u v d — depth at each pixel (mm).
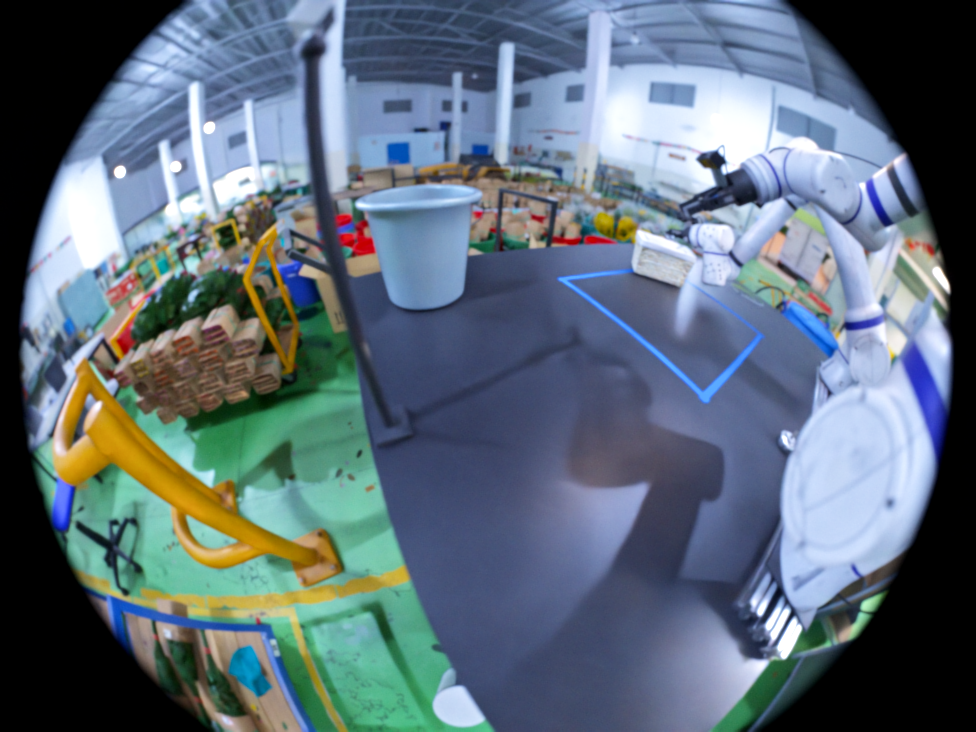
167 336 793
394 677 486
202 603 415
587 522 296
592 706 105
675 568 230
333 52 2514
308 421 1361
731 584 185
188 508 302
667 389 475
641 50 4970
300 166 14646
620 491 326
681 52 3860
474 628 198
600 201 4095
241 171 10527
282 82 8072
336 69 2848
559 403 447
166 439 1010
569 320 637
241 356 1067
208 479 938
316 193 162
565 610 212
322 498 1044
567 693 126
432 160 15061
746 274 4449
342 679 424
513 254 946
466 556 265
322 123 130
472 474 348
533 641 184
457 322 609
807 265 5369
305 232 2051
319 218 177
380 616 689
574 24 4641
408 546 268
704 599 183
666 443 382
